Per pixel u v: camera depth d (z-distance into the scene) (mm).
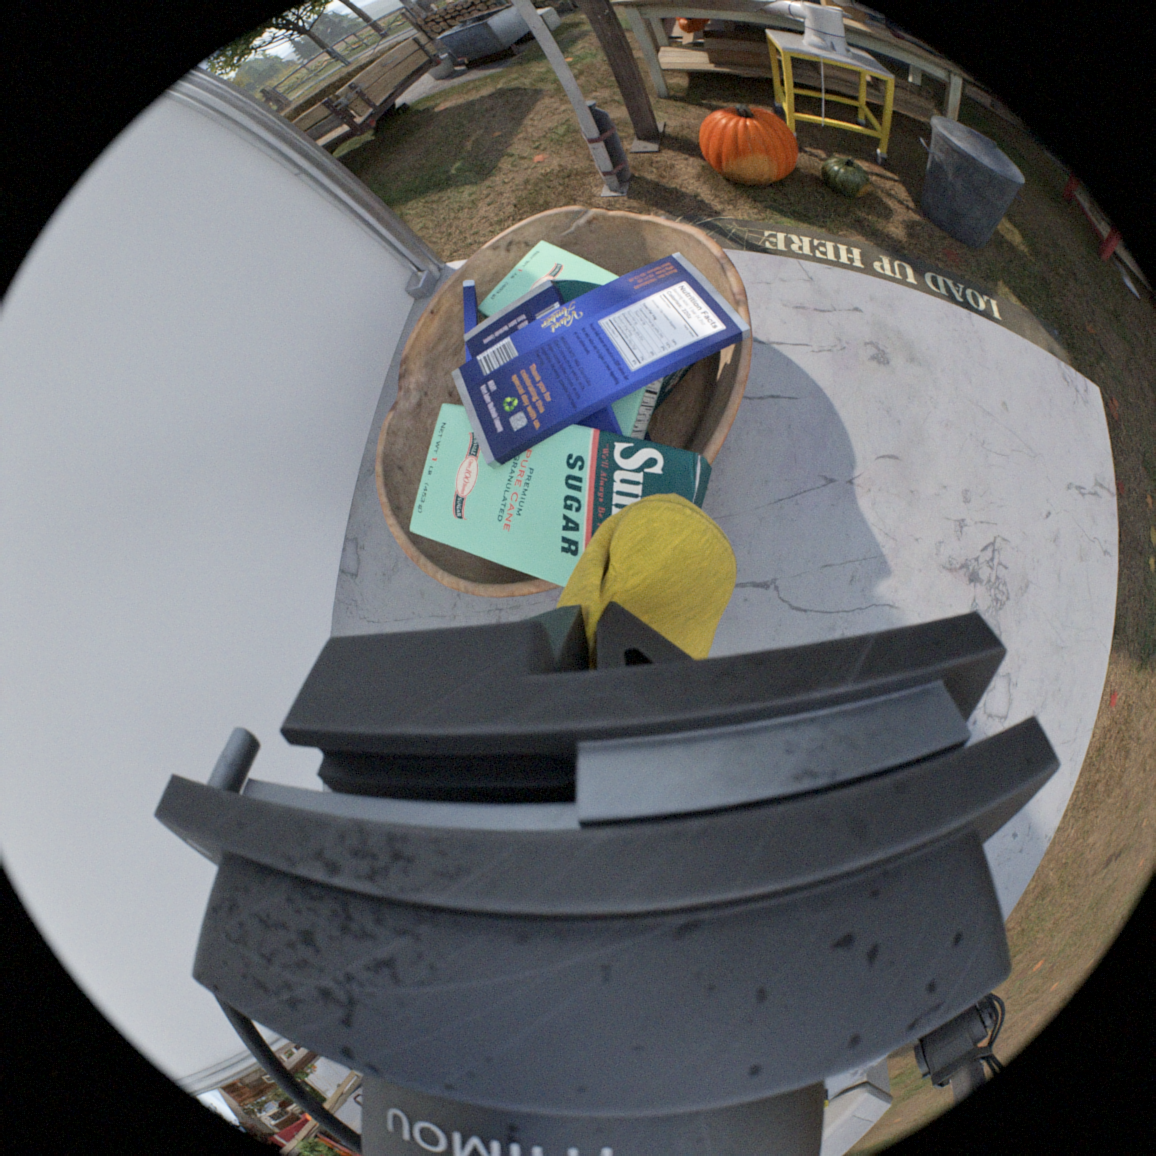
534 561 257
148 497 242
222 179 165
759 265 363
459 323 377
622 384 228
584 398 233
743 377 254
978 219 648
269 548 391
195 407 266
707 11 478
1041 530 266
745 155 899
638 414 279
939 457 309
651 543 108
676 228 280
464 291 300
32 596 129
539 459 249
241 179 185
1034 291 717
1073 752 228
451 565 346
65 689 163
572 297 261
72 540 169
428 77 1893
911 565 318
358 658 51
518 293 321
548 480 248
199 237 186
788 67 569
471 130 1531
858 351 333
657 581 107
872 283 324
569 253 313
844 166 839
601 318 237
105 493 196
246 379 310
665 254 315
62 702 157
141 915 178
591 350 236
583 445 241
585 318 241
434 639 52
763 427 362
